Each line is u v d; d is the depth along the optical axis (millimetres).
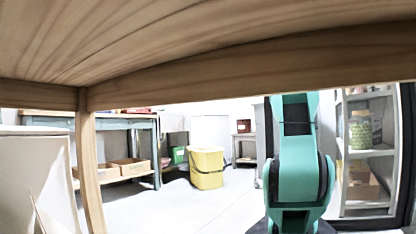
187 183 2235
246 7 159
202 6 156
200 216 1367
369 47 166
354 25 175
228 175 2535
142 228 1138
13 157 328
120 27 179
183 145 2741
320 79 194
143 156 2420
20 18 120
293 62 211
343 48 182
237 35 219
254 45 237
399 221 691
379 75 159
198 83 275
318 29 195
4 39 144
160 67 317
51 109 385
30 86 341
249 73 238
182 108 3189
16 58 204
